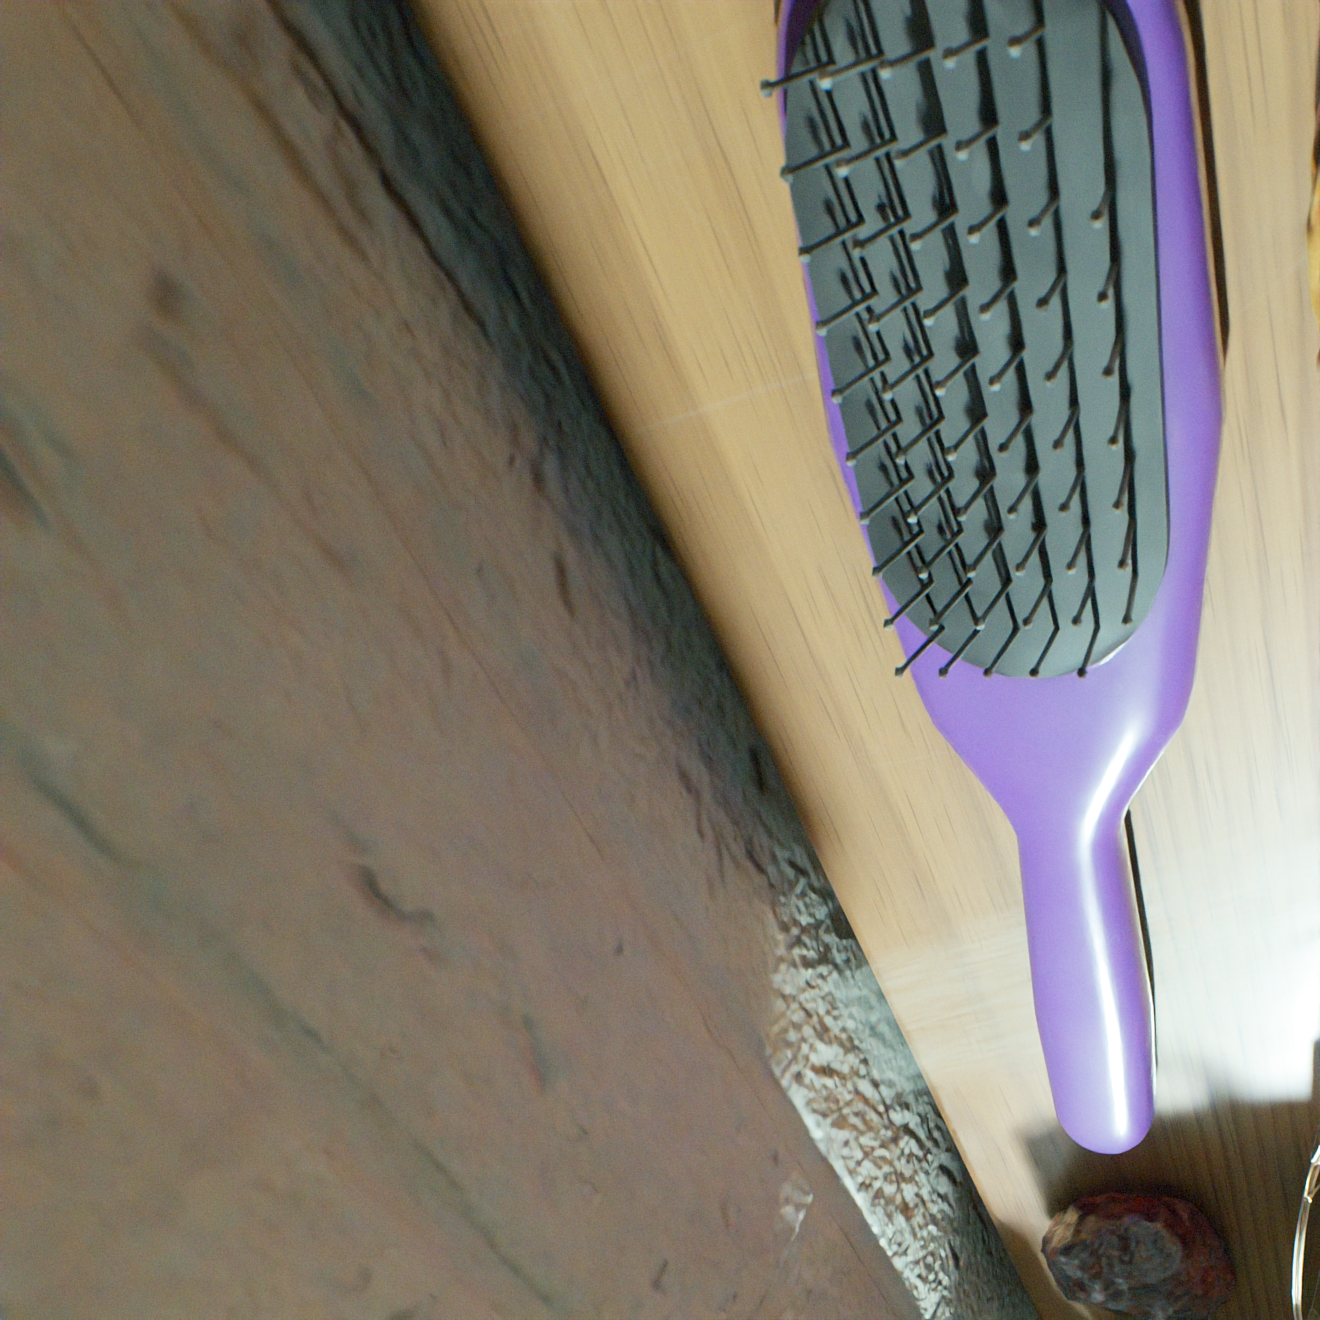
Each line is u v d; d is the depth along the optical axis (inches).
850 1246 12.47
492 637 8.11
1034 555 7.38
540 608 8.40
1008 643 7.65
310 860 6.77
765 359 7.69
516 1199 8.20
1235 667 8.46
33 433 5.49
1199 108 6.21
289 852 6.66
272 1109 6.64
